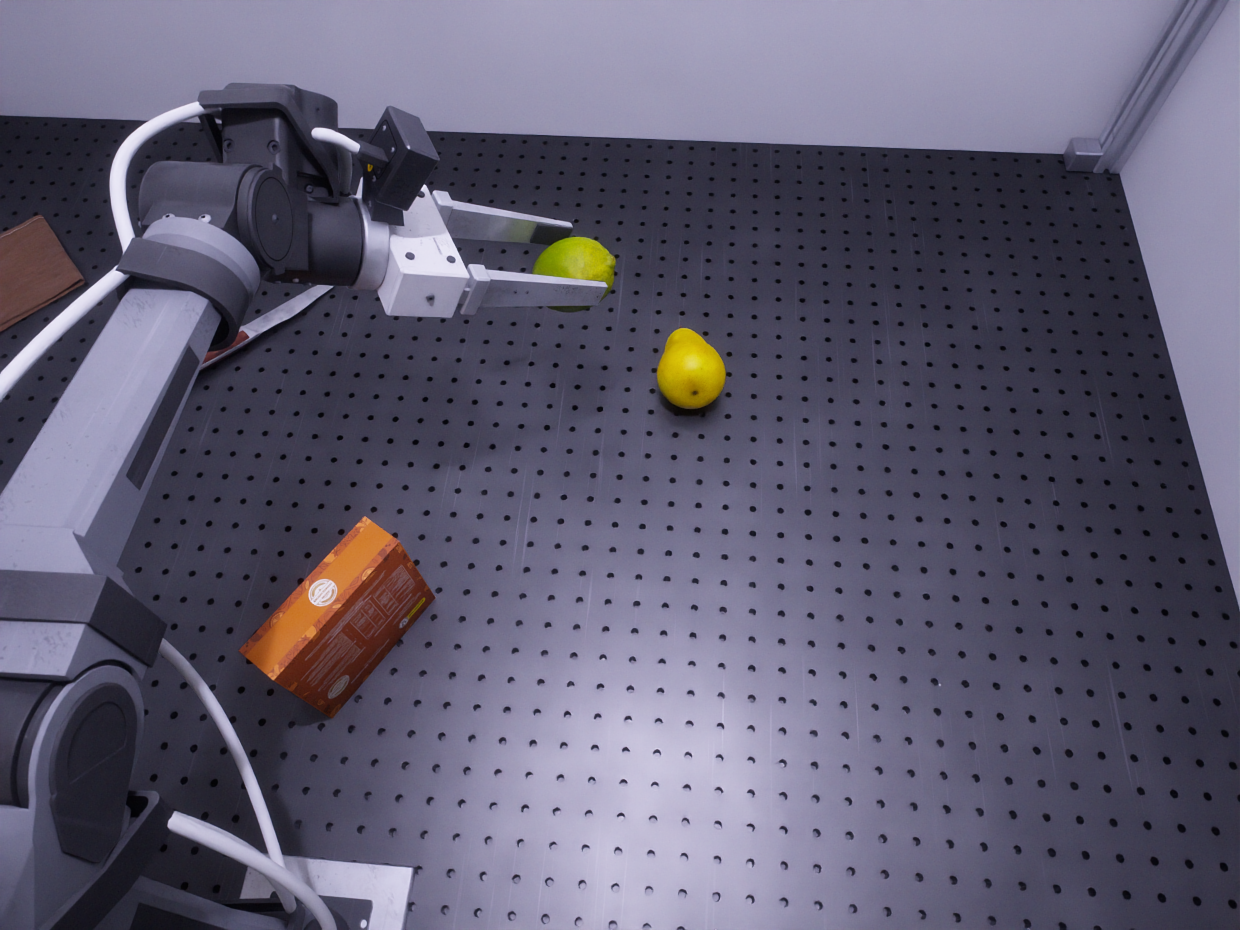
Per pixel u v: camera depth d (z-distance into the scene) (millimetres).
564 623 745
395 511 801
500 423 844
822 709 705
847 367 867
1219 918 626
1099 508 785
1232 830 654
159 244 400
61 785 290
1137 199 942
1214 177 807
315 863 651
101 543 335
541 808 673
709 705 709
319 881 645
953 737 692
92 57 992
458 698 716
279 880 391
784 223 962
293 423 850
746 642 733
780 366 869
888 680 715
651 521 790
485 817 671
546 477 814
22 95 1049
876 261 932
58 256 950
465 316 909
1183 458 808
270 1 911
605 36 916
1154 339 874
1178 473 801
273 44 957
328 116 508
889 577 758
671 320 900
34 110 1068
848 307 903
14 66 1012
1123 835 654
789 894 641
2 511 325
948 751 687
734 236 954
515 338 894
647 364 874
